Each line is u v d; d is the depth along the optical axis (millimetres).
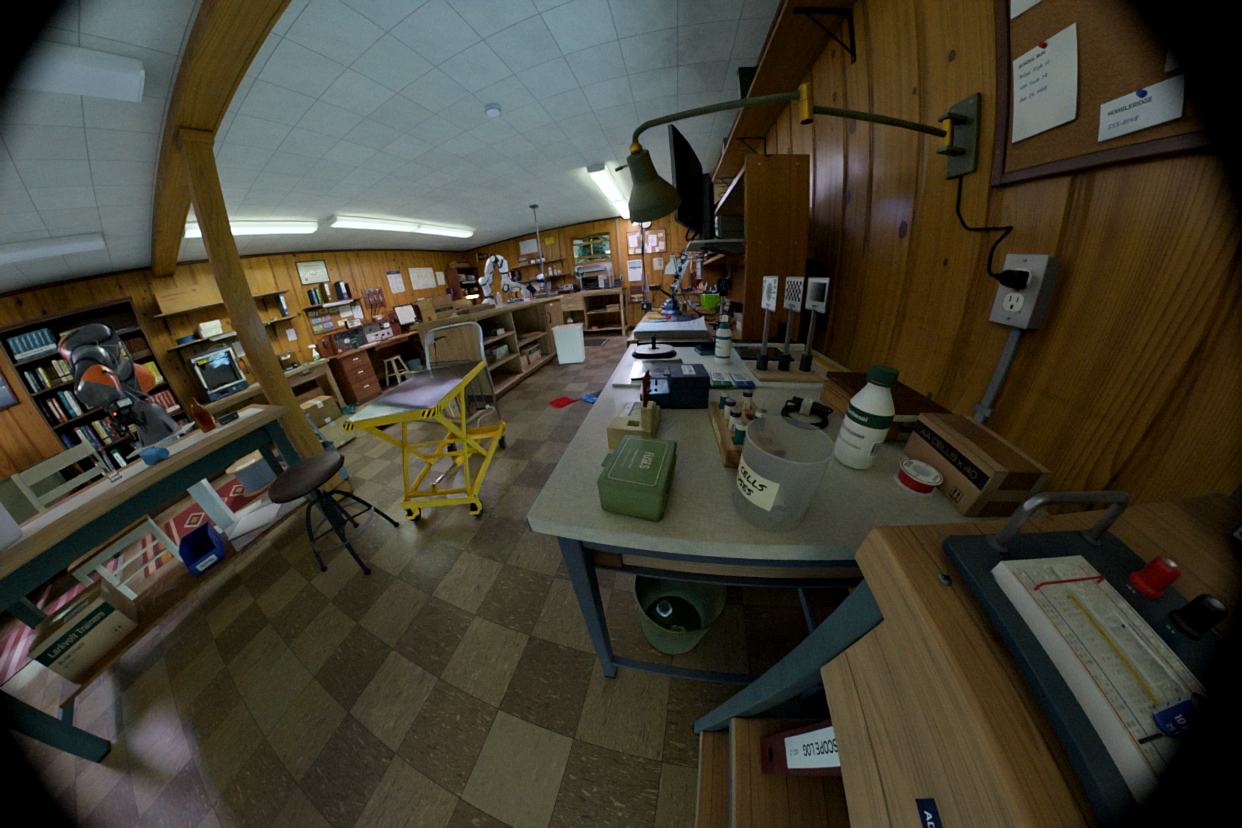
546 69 984
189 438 694
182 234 904
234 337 1905
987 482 143
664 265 4754
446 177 2016
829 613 631
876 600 96
